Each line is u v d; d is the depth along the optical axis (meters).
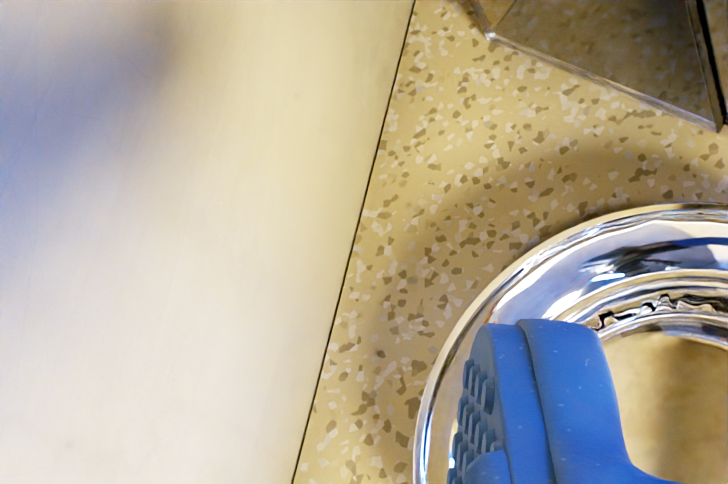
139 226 0.246
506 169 0.327
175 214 0.257
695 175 0.306
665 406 0.257
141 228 0.247
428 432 0.275
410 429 0.304
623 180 0.313
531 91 0.336
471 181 0.330
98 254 0.234
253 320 0.289
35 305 0.219
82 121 0.228
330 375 0.319
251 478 0.292
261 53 0.286
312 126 0.311
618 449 0.092
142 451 0.251
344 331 0.323
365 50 0.338
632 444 0.256
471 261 0.319
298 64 0.303
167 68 0.252
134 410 0.248
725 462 0.247
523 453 0.090
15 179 0.213
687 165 0.308
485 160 0.331
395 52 0.356
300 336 0.311
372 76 0.343
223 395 0.278
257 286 0.290
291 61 0.300
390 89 0.354
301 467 0.310
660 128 0.316
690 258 0.276
